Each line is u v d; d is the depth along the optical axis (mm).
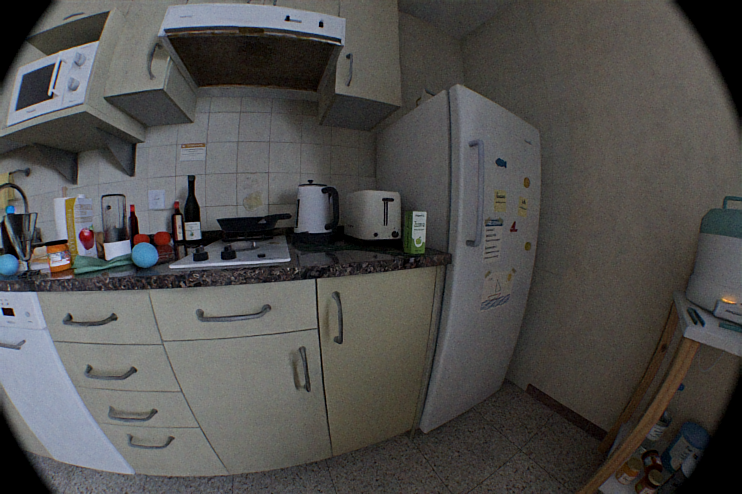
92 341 285
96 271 297
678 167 310
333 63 634
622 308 549
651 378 351
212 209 848
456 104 538
